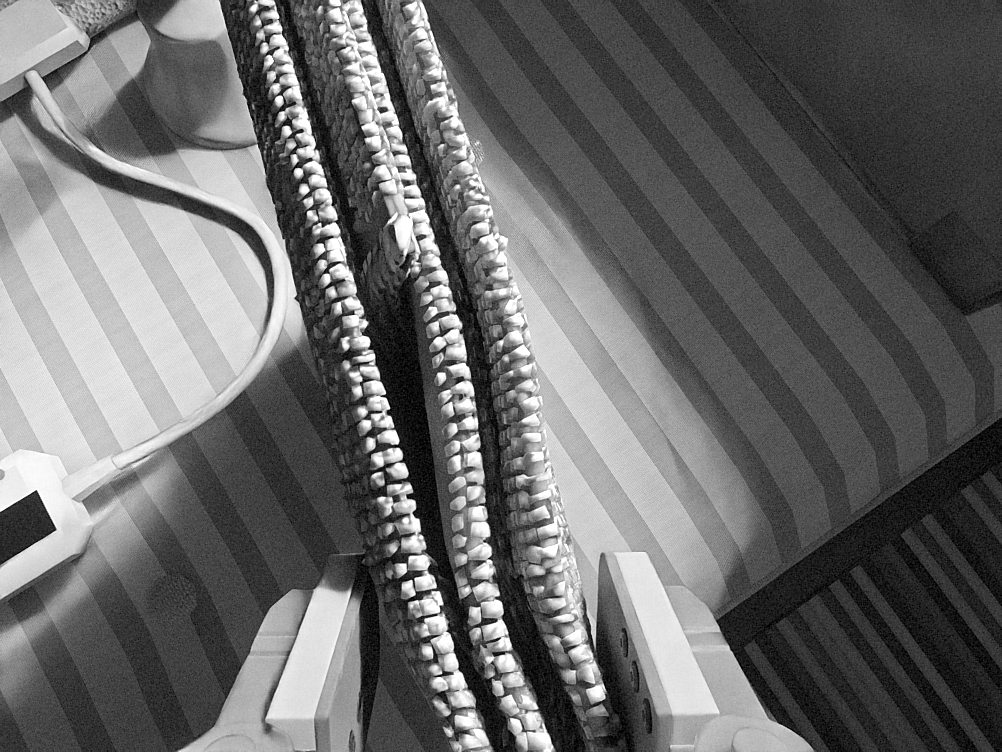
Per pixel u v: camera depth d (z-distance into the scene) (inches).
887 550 31.27
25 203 13.18
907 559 31.19
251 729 2.90
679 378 12.32
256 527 11.99
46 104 12.88
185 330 12.58
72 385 12.39
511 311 3.97
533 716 3.55
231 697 3.36
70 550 11.07
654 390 12.28
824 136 13.29
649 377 12.33
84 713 11.40
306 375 12.41
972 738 29.71
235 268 12.81
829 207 12.97
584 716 3.60
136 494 12.09
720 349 12.42
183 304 12.68
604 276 12.72
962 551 31.26
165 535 12.13
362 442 3.77
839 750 29.62
